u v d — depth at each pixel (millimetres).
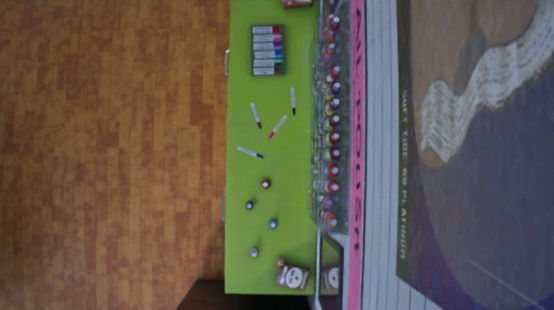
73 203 3037
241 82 2228
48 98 3050
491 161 457
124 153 3043
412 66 735
